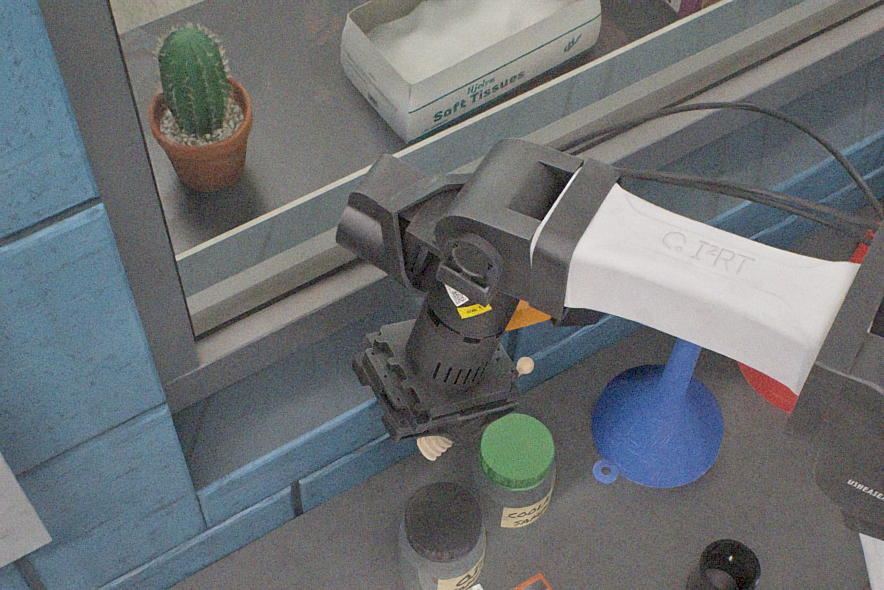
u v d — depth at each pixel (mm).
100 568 926
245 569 1025
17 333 666
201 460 938
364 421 983
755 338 670
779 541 1056
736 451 1095
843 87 1142
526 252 702
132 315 709
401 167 782
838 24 1114
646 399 1055
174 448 851
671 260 677
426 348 831
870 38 1121
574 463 1084
